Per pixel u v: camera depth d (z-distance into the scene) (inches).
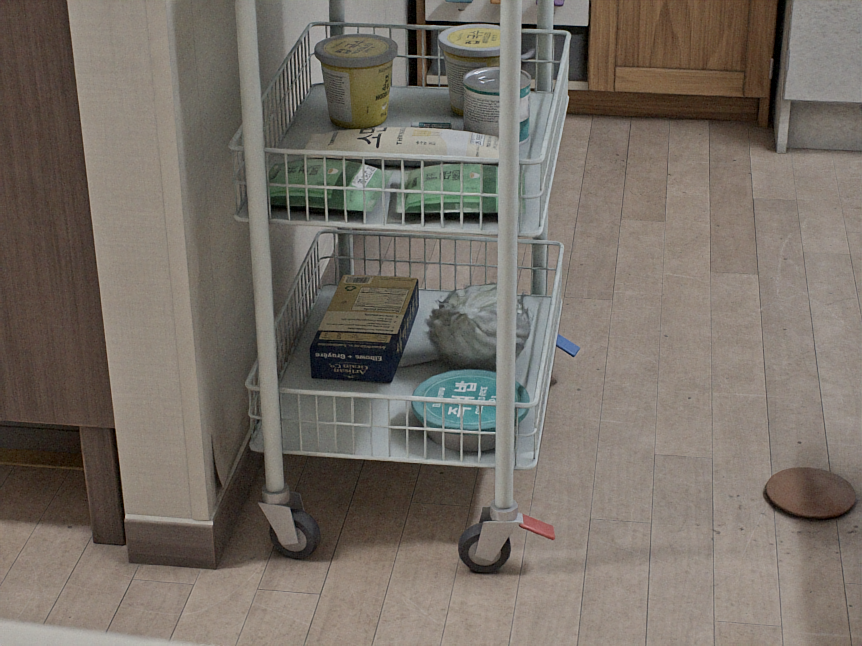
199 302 73.64
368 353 82.01
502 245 69.97
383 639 73.61
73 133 69.92
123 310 72.67
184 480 76.43
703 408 90.78
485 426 75.98
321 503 83.02
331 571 78.05
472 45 80.89
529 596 76.24
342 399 81.48
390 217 72.15
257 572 78.03
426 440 78.09
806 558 78.63
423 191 70.28
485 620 74.73
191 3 69.66
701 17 123.46
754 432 88.56
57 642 16.43
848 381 93.22
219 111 75.08
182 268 71.20
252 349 84.04
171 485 76.67
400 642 73.42
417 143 76.53
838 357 95.64
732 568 77.99
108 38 66.86
